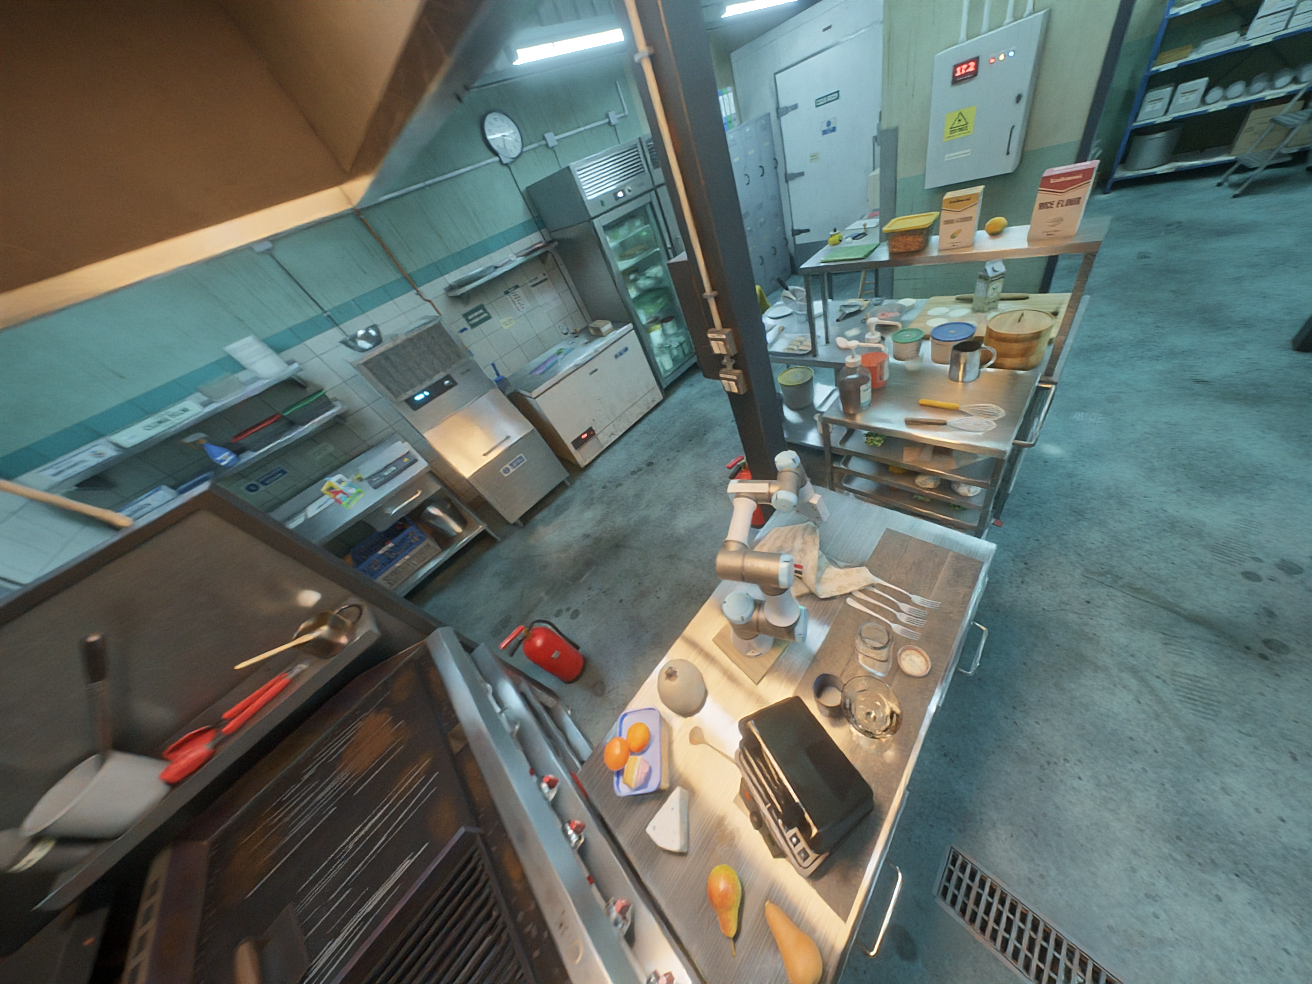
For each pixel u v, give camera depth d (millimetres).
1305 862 983
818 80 3733
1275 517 1538
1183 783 1134
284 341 2365
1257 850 1016
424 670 1240
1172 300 2619
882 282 3162
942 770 1313
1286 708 1175
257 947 790
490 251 3025
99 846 855
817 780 742
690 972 745
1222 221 3095
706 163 968
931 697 918
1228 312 2386
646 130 3687
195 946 854
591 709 1841
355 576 1162
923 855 1190
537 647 1750
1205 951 940
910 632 1033
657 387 3724
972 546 1149
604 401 3326
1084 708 1314
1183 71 3616
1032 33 1840
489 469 2729
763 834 823
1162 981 929
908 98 2365
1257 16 3054
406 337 2366
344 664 1058
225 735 953
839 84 3653
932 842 1203
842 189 4210
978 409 1222
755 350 1331
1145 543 1615
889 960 1072
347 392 2639
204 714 994
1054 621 1518
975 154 2230
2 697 782
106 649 802
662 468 3052
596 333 3297
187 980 807
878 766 858
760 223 4555
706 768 957
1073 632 1474
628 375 3436
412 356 2417
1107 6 1755
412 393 2459
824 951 700
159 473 2158
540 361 3308
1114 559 1608
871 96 3564
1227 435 1836
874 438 1559
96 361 1926
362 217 2437
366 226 2489
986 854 1153
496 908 748
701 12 848
